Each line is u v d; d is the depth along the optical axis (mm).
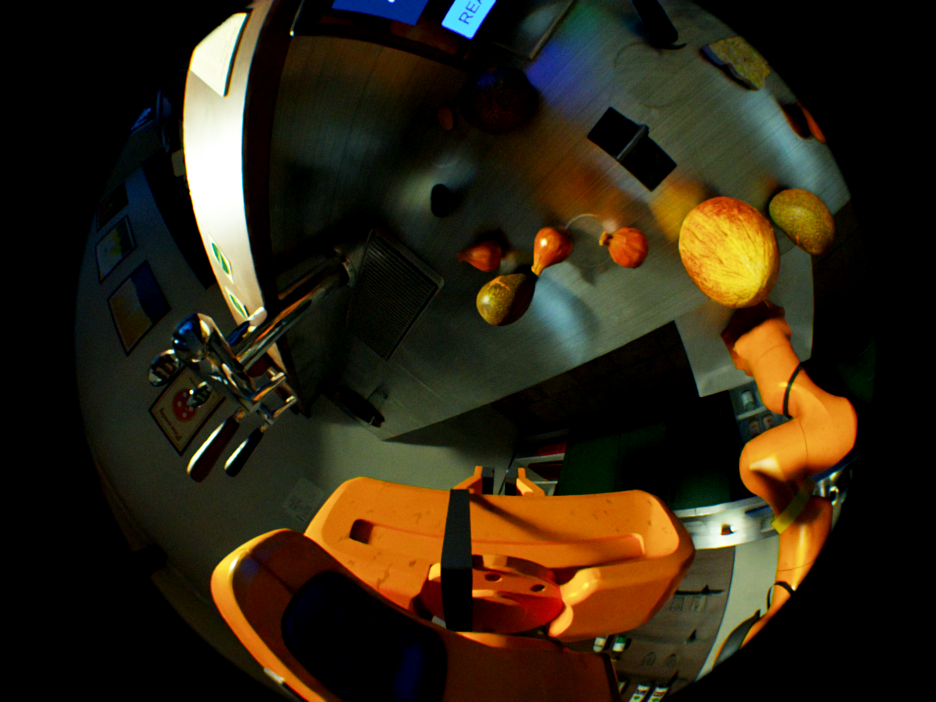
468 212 344
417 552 88
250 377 413
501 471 2239
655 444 1227
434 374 704
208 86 81
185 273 1249
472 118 187
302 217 373
